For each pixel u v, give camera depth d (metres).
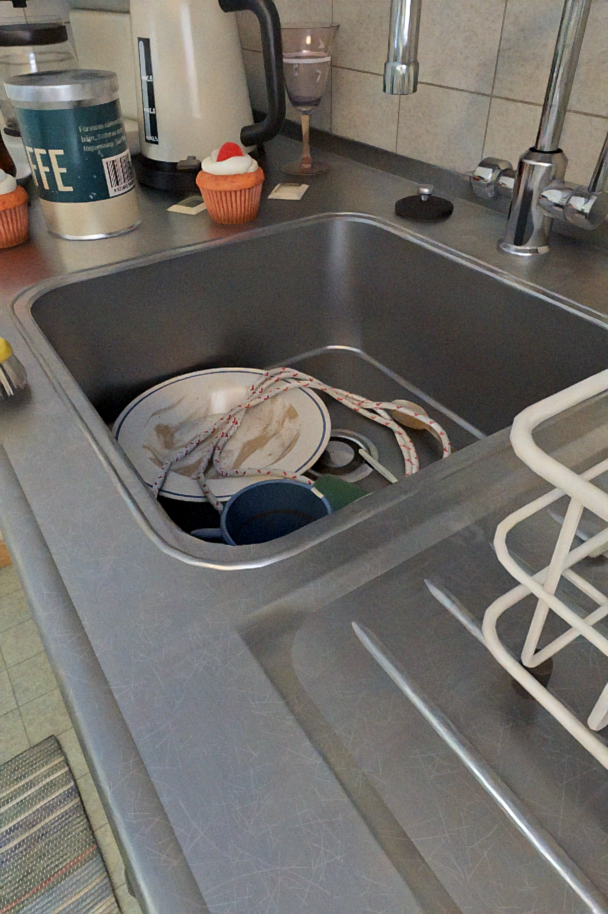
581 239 0.623
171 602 0.286
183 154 0.760
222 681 0.255
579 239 0.625
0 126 0.905
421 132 0.757
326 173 0.833
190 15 0.683
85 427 0.391
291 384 0.651
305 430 0.605
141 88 0.741
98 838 1.016
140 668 0.260
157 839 0.208
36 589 0.292
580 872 0.204
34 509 0.336
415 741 0.241
